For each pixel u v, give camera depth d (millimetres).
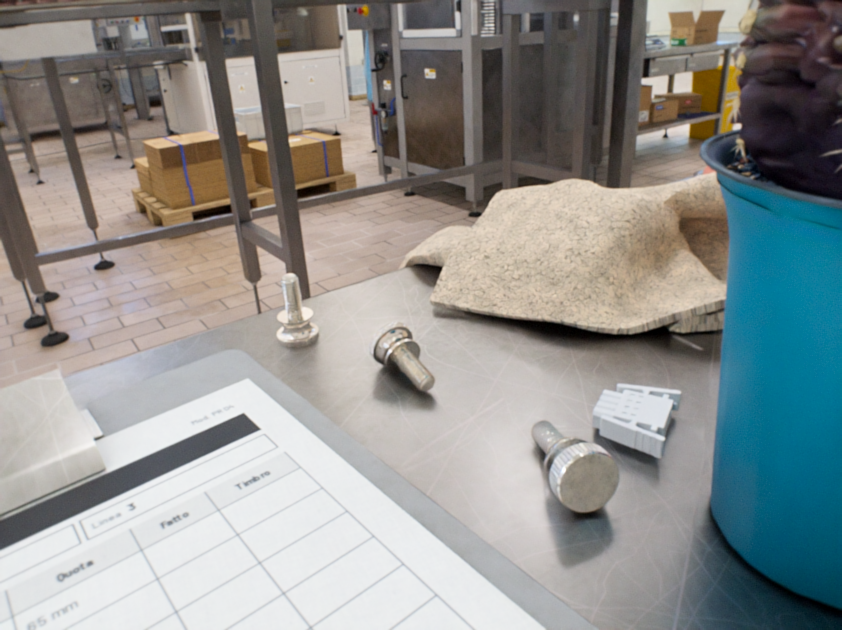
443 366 254
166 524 176
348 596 150
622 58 3292
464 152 3314
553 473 173
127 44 7938
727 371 149
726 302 149
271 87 1607
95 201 4274
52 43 2492
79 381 260
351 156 5133
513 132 2682
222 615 147
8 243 2310
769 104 115
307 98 5715
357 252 3013
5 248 2309
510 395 232
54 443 200
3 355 2238
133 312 2520
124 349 2228
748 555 153
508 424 216
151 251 3212
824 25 105
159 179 3401
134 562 164
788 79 113
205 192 3450
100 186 4697
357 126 6559
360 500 180
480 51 3071
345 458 200
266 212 2579
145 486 191
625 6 3185
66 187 4746
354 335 283
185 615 148
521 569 156
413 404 230
